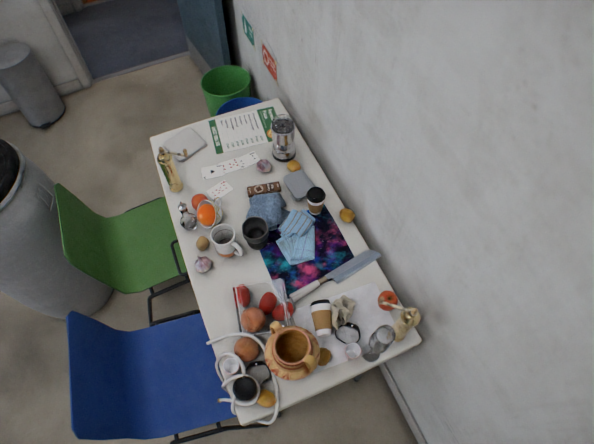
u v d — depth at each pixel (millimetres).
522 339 764
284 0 1334
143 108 2745
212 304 1211
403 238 1149
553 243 607
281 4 1376
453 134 763
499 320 823
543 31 486
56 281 1523
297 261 1281
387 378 1757
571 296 602
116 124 2657
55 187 1339
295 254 1272
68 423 1639
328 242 1336
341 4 977
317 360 1021
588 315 578
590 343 590
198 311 1516
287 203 1418
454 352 1077
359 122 1149
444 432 1341
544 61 503
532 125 567
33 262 1370
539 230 629
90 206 2281
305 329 1066
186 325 1454
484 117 662
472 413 1084
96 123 2664
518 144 609
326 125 1410
